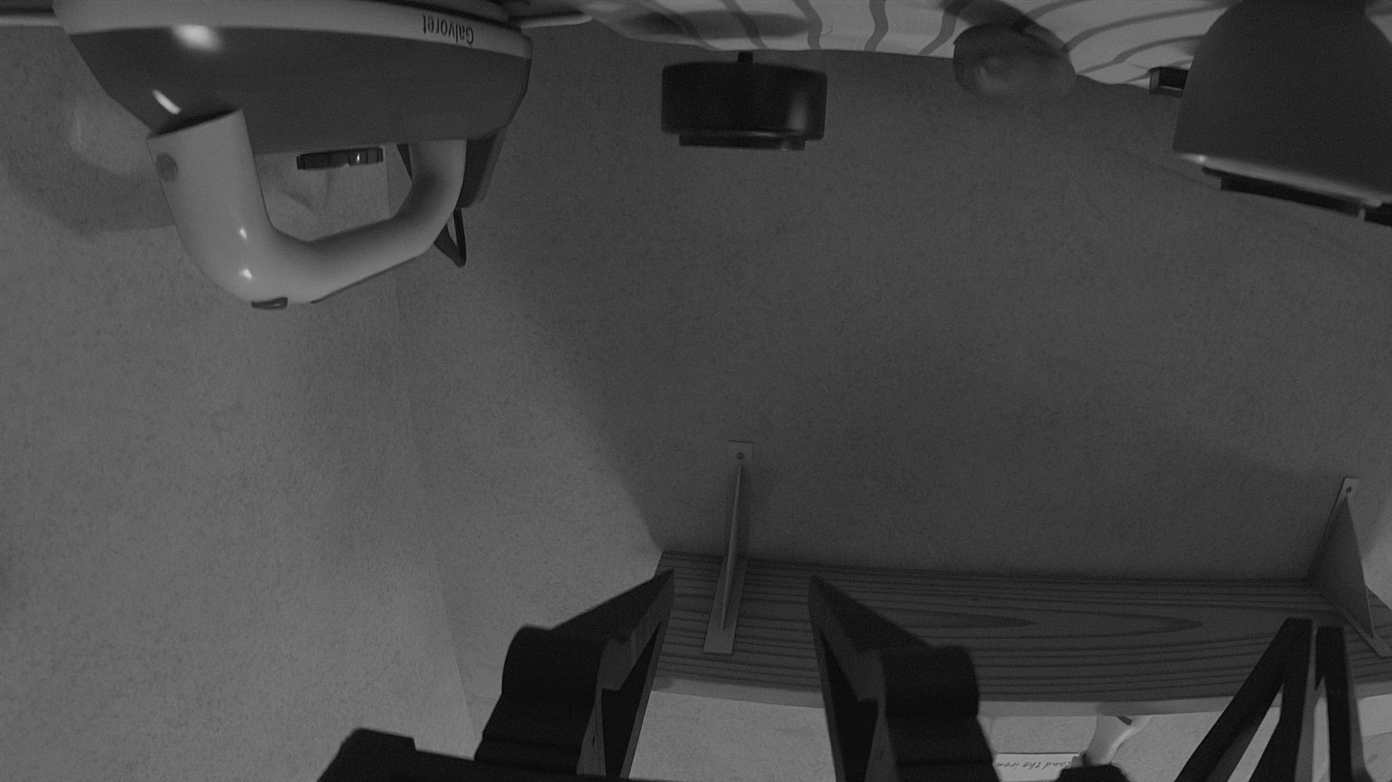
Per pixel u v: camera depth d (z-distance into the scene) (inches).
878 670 5.06
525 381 23.80
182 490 14.03
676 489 24.44
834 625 6.54
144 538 12.80
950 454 22.54
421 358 24.09
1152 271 19.41
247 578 16.33
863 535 24.06
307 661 18.84
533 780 4.19
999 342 21.00
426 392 24.55
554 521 25.68
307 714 18.66
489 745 4.46
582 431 24.16
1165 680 17.89
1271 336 19.36
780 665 19.52
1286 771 5.98
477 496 25.82
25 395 9.64
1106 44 11.06
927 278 20.66
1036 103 11.58
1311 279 18.45
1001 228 19.77
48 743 9.53
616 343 22.83
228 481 15.64
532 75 20.09
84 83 9.98
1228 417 20.56
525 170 21.20
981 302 20.65
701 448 23.74
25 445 9.66
